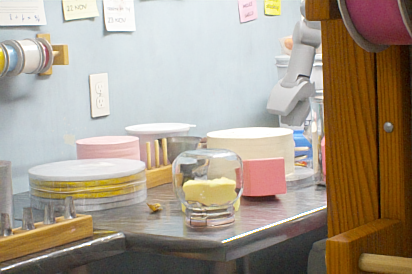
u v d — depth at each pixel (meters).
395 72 0.770
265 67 3.567
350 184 0.807
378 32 0.663
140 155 2.770
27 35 2.691
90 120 2.888
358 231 0.745
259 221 2.087
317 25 2.856
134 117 3.035
